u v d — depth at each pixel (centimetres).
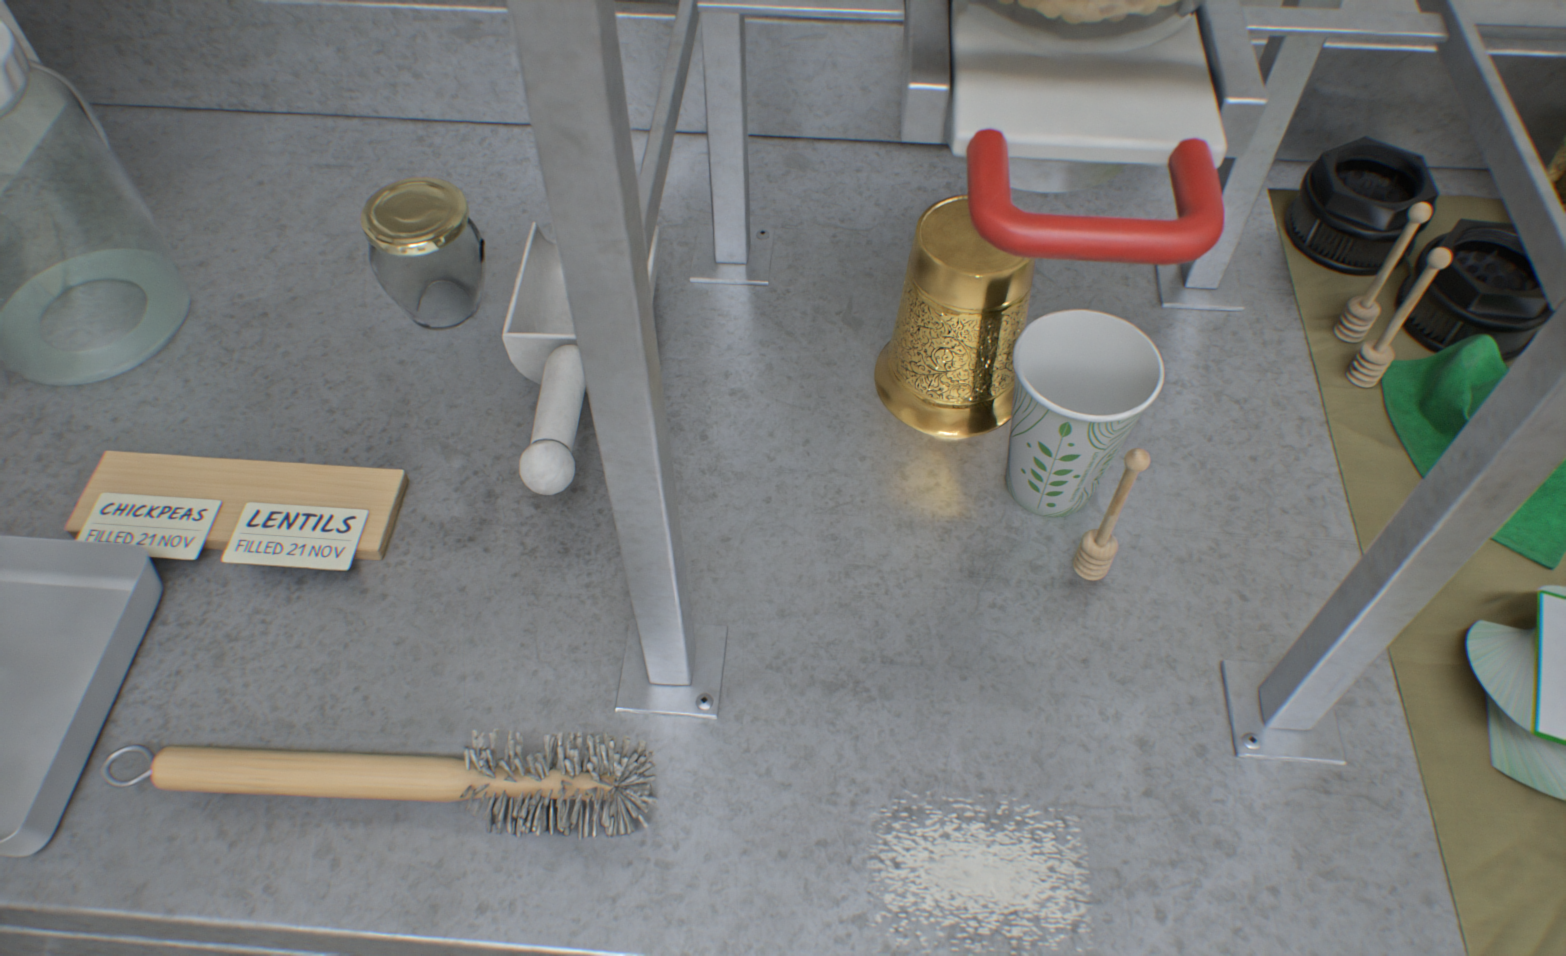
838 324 77.3
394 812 57.6
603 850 56.4
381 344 76.4
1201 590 65.0
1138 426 72.1
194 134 89.6
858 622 63.9
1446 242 73.7
